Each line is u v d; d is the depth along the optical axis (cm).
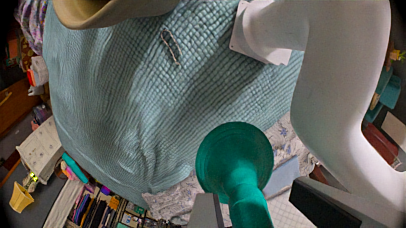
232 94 32.1
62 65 18.7
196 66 27.7
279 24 9.3
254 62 26.8
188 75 28.8
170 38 23.3
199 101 33.0
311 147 6.9
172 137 40.8
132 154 46.0
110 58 23.8
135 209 205.6
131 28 20.2
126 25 19.5
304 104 7.0
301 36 7.7
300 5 5.2
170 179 51.0
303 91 7.0
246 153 10.3
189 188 57.4
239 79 29.7
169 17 20.4
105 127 37.8
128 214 176.8
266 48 18.1
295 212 53.3
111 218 148.6
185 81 29.7
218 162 10.9
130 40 22.0
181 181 55.1
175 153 44.5
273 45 14.5
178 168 48.4
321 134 5.7
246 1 17.7
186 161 48.3
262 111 34.0
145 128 35.5
